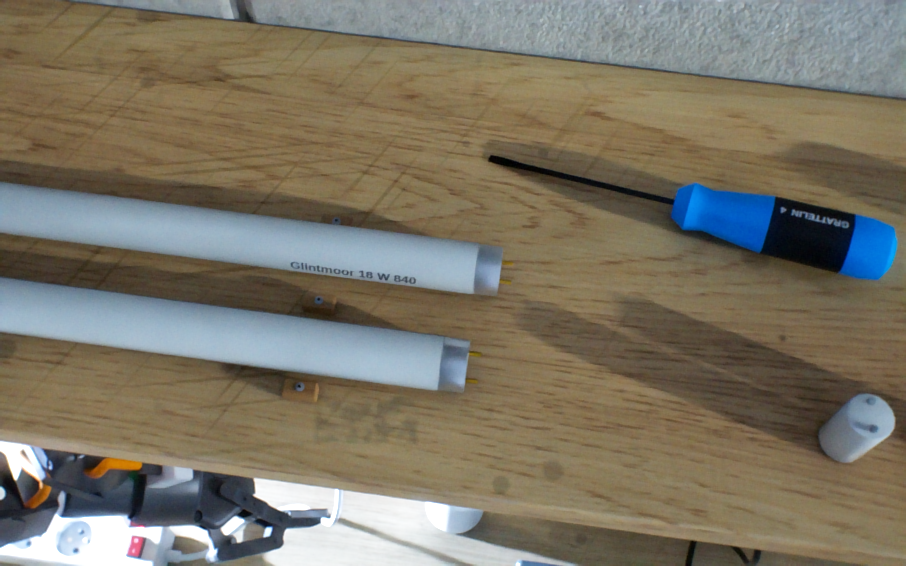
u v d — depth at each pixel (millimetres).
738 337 465
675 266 483
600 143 520
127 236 464
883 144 523
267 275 476
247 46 549
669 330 466
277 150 513
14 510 677
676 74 545
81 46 546
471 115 528
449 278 456
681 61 542
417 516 1035
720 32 519
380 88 536
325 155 512
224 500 785
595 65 547
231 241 459
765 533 418
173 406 442
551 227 493
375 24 550
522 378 452
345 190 502
